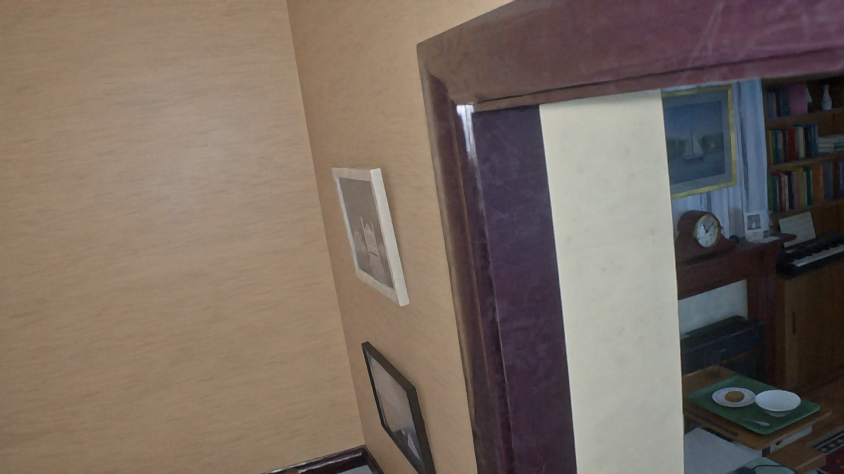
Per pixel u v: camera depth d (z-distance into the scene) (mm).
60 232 1530
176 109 1591
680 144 3029
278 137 1690
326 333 1803
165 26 1554
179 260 1641
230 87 1630
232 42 1617
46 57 1466
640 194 866
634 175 859
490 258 785
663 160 873
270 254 1721
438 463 1195
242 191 1675
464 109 762
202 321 1680
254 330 1732
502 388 829
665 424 938
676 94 2966
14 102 1454
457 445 1065
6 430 1534
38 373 1548
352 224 1361
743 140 3189
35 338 1537
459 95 740
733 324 3180
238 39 1621
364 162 1244
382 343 1410
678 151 3030
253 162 1675
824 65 321
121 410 1633
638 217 870
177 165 1610
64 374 1571
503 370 814
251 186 1682
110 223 1570
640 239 875
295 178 1719
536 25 544
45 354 1549
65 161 1513
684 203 3097
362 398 1766
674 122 2996
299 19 1540
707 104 3054
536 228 802
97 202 1552
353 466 1871
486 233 780
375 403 1616
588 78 508
